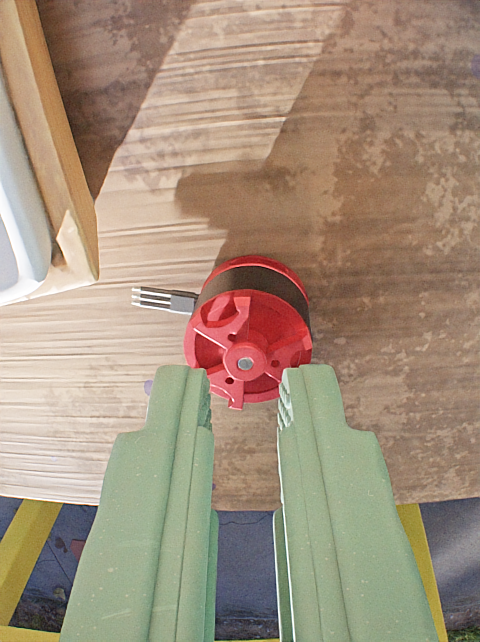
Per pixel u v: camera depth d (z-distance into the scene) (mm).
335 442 78
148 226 147
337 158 133
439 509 1427
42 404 184
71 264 115
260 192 139
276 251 147
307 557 59
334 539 61
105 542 60
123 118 132
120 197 143
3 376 180
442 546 1516
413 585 53
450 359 159
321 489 70
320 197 138
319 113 127
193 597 54
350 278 149
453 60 116
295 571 58
